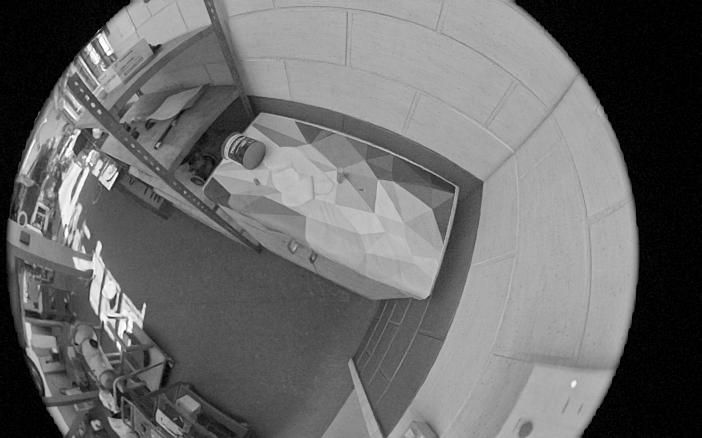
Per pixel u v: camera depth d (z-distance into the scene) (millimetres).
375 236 672
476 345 369
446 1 113
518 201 379
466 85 336
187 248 1796
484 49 191
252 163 698
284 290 1691
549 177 242
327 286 1688
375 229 677
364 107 624
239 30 378
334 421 1436
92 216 2018
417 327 759
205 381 1529
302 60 500
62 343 1489
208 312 1667
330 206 698
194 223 1846
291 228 685
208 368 1558
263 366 1564
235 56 517
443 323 580
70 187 2410
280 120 793
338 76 528
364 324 1616
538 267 255
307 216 693
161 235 1840
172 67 571
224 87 662
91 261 1794
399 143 715
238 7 263
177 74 633
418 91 456
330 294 1674
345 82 544
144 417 724
